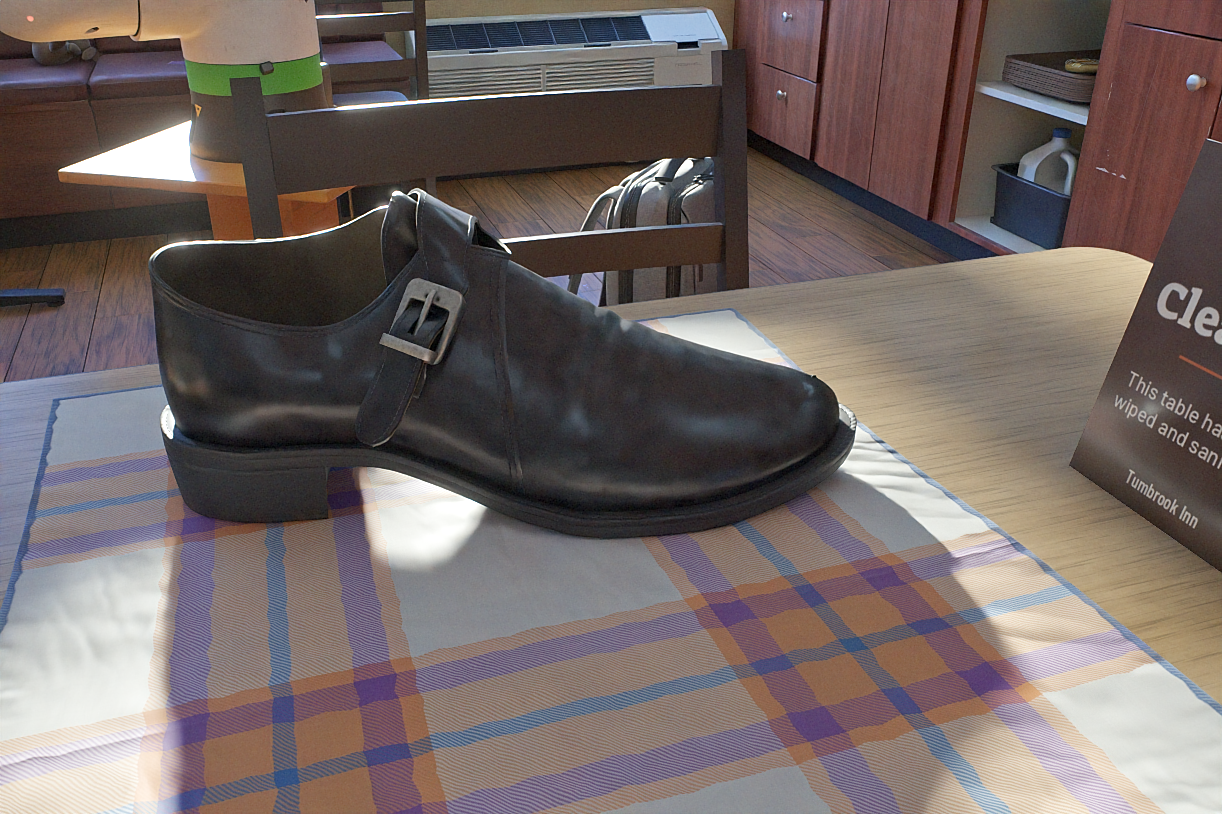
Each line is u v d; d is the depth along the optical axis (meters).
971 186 2.850
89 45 3.054
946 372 0.582
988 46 2.682
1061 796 0.320
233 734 0.342
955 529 0.445
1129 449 0.462
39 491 0.472
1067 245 2.435
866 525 0.449
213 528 0.447
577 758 0.333
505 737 0.341
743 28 3.796
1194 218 0.438
